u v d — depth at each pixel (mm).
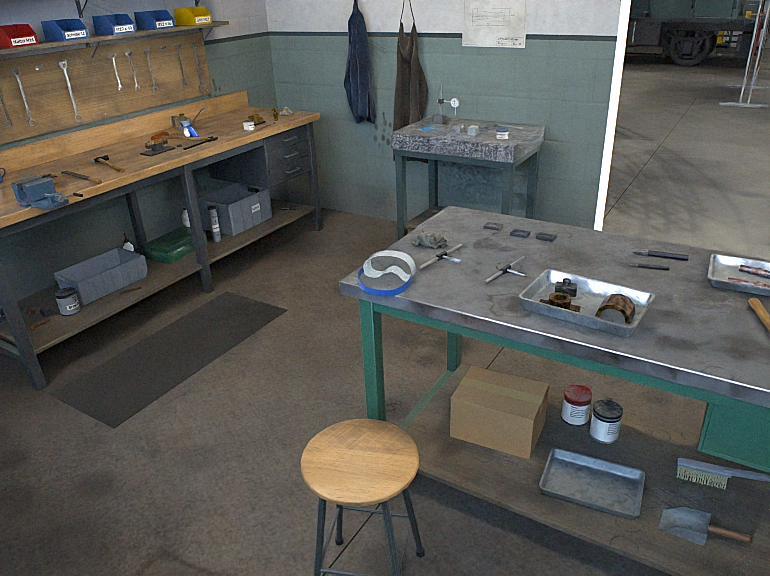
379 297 1786
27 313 3186
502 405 2102
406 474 1600
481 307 1669
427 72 4071
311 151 4325
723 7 10316
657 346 1465
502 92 3857
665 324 1552
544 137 3836
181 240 3773
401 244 2076
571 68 3574
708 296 1670
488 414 2106
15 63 3106
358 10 4043
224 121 4114
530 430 2053
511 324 1583
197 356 3133
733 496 1923
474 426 2159
